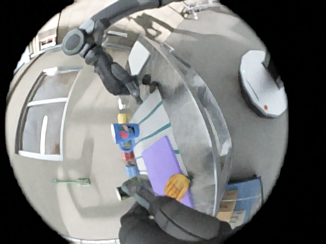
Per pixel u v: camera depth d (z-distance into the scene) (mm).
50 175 195
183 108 166
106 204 326
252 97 205
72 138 406
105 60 135
